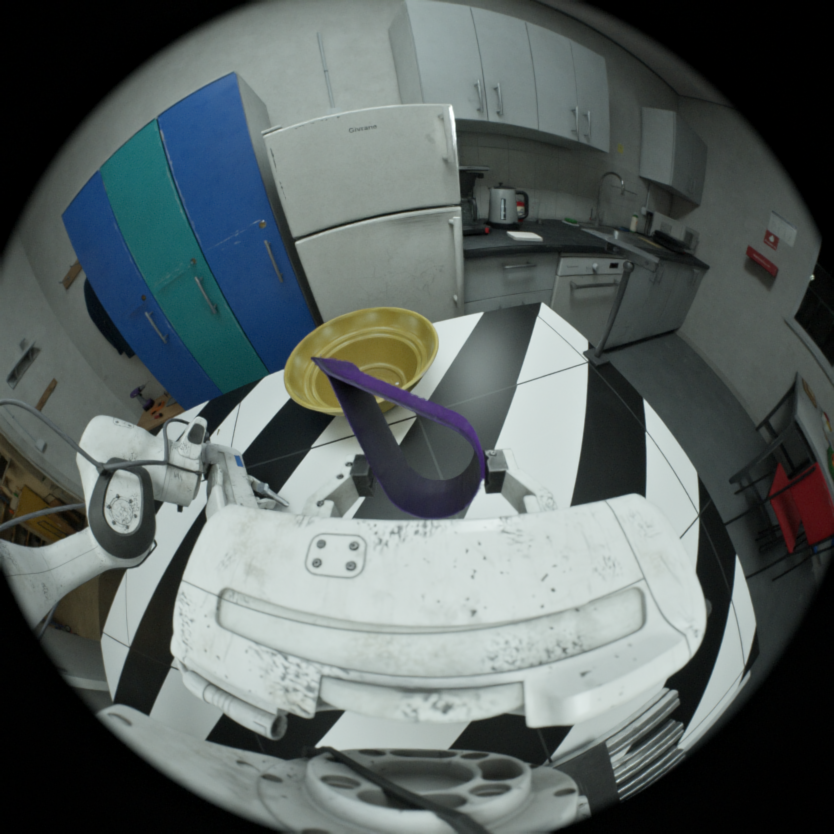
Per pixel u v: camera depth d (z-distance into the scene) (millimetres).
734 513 655
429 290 874
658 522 61
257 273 722
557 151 864
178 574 325
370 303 851
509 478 111
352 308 844
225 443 545
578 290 1063
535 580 60
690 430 1108
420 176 552
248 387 672
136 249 412
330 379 115
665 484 338
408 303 893
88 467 113
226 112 240
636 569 52
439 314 965
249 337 894
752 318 747
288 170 434
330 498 108
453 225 662
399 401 117
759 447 782
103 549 95
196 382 931
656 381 1416
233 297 747
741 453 847
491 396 536
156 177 277
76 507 106
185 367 853
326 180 495
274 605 59
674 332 1776
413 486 143
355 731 163
